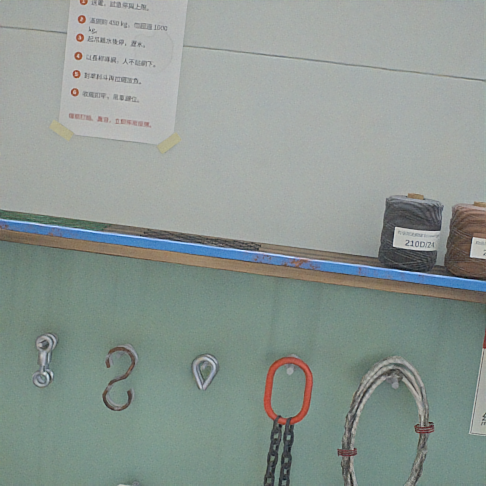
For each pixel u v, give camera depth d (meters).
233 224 1.949
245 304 1.946
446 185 1.901
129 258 1.955
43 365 1.929
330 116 1.905
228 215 1.948
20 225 1.770
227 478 1.996
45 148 1.964
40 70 1.945
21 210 1.985
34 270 1.976
